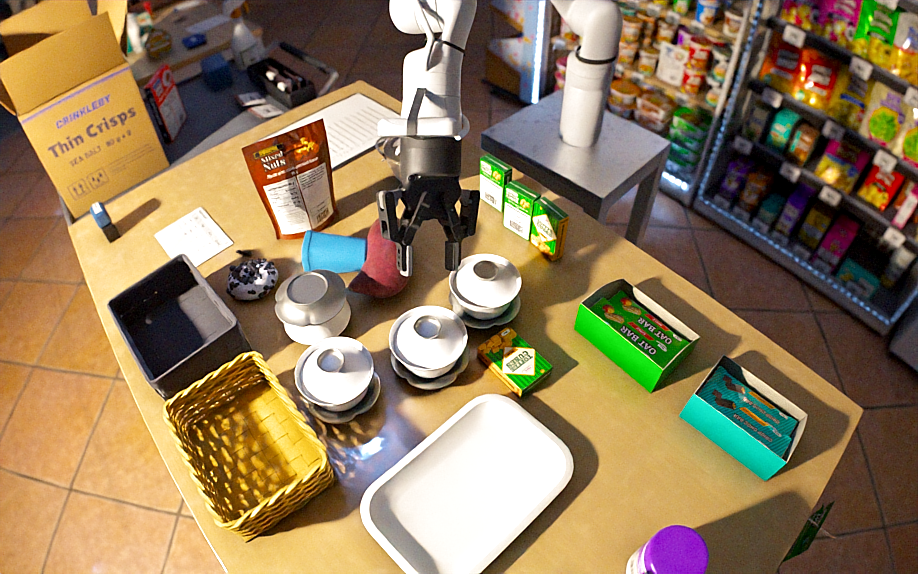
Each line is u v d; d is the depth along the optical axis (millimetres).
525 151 1138
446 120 559
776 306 1898
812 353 1744
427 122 562
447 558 548
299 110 1185
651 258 846
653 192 1258
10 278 2099
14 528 1329
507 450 634
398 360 706
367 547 559
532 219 842
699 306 777
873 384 1634
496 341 718
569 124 1121
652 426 649
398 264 651
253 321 777
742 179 2144
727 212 2140
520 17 2433
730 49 1865
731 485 588
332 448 642
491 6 2550
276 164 792
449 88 599
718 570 520
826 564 1242
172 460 625
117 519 1394
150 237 911
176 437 575
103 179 1043
